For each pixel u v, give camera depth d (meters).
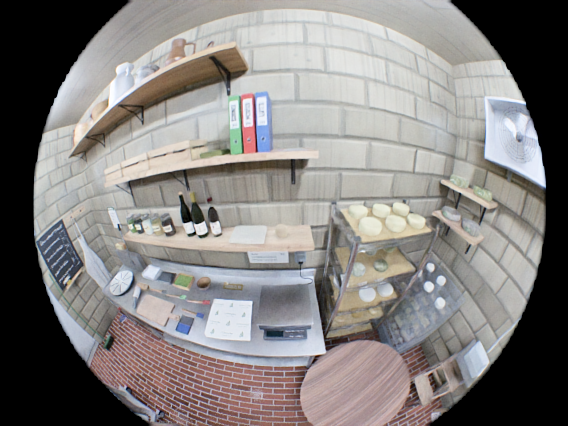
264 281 1.144
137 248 1.132
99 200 0.881
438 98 0.619
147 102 0.601
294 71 0.639
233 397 0.626
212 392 0.621
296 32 0.522
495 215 0.407
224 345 0.633
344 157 0.840
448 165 0.833
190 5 0.213
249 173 0.870
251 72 0.632
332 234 1.007
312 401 0.481
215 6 0.299
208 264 1.165
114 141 0.677
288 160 0.846
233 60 0.489
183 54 0.425
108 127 0.577
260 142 0.608
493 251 0.390
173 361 0.802
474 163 0.591
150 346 0.835
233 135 0.591
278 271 1.149
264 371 0.956
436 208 0.997
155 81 0.416
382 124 0.752
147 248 1.121
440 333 0.676
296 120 0.757
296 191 0.920
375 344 0.841
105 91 0.435
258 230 0.914
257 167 0.857
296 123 0.763
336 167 0.864
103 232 1.069
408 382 0.394
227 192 0.912
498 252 0.337
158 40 0.371
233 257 1.125
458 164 0.774
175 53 0.389
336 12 0.424
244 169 0.859
